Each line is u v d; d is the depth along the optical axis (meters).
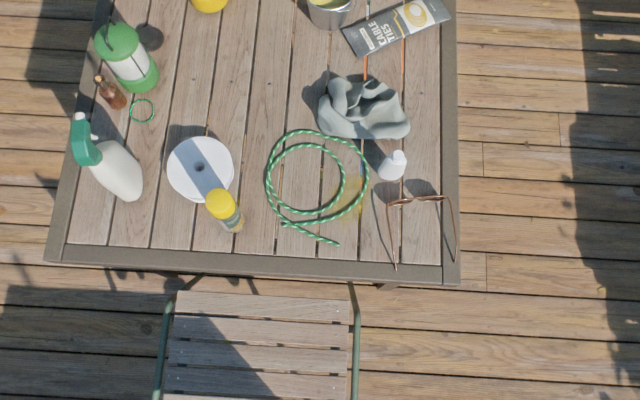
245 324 1.338
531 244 1.864
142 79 1.145
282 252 1.097
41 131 1.950
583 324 1.790
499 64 2.065
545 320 1.791
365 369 1.740
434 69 1.225
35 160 1.918
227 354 1.317
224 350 1.319
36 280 1.796
